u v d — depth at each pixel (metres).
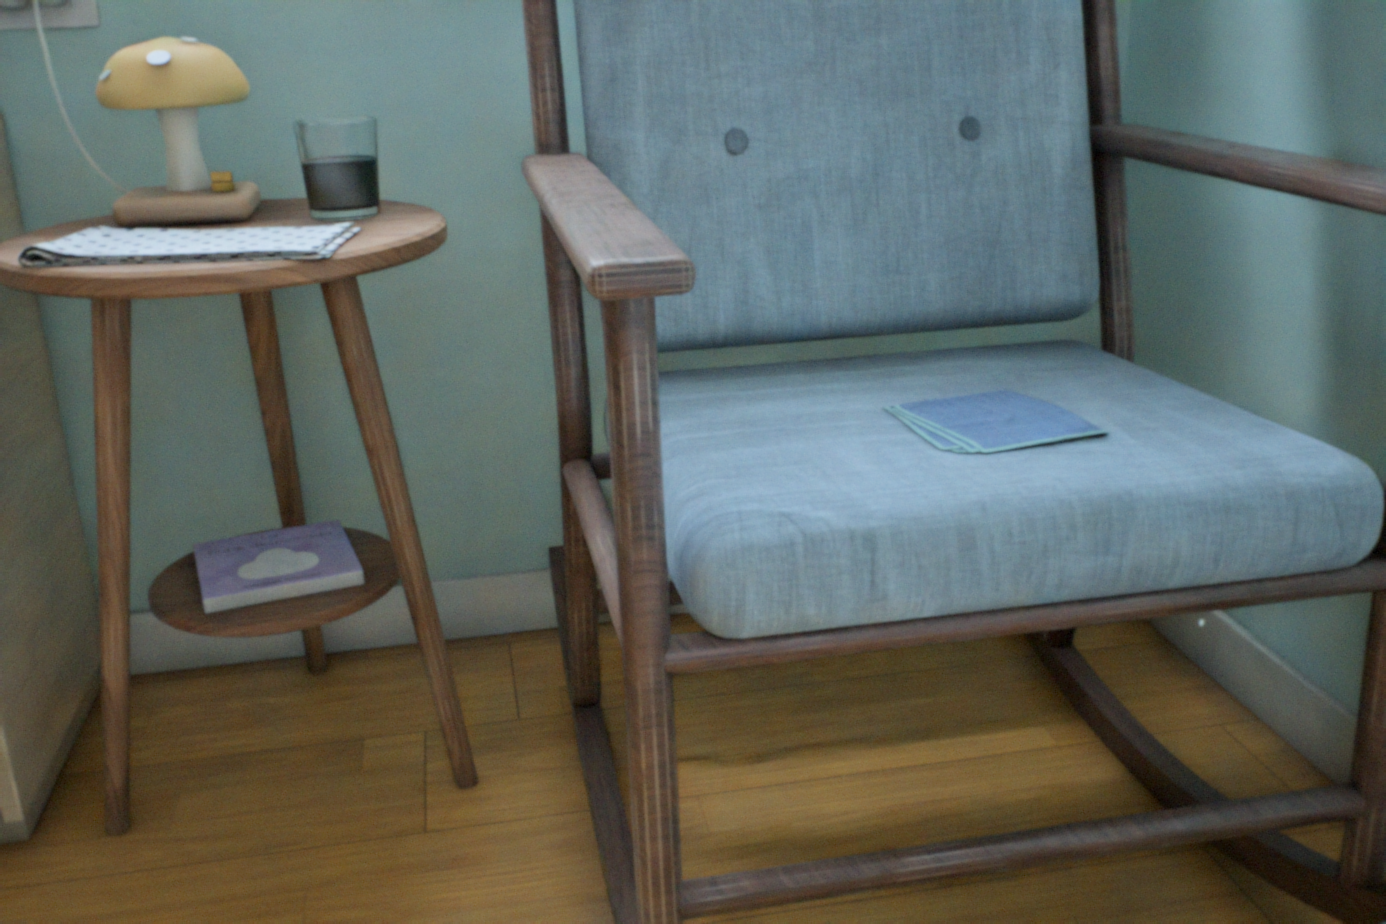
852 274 1.217
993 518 0.852
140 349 1.501
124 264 1.090
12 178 1.398
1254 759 1.367
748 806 1.315
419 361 1.565
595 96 1.182
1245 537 0.882
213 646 1.617
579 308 1.218
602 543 1.028
